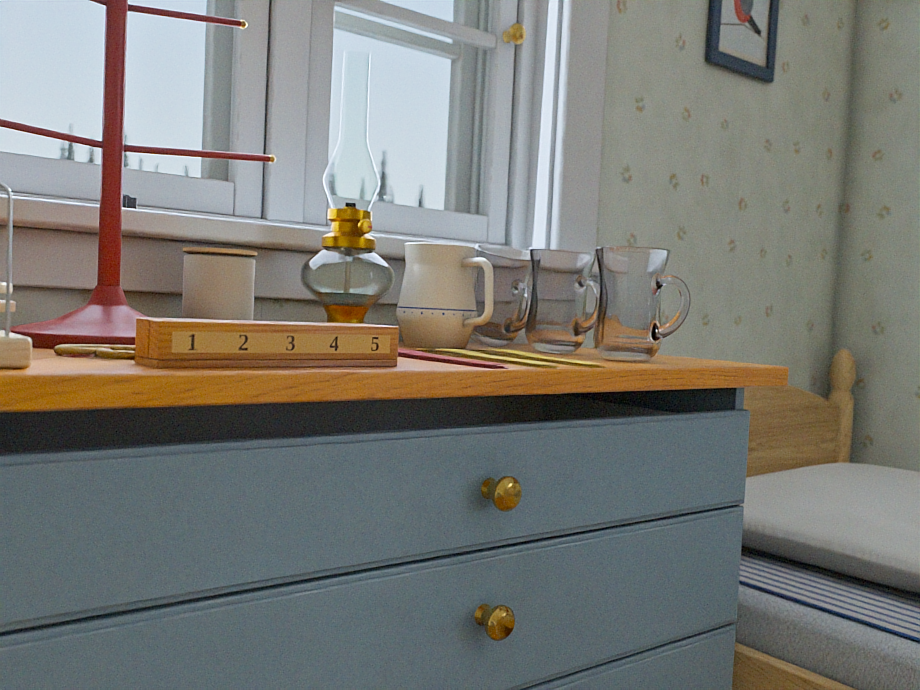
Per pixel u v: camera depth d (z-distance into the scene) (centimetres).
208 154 92.5
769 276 189.3
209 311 97.3
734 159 178.6
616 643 98.3
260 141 121.4
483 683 86.2
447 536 82.1
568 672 94.1
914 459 192.3
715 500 107.9
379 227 134.4
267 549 70.6
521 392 82.6
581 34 146.5
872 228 200.1
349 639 76.1
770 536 138.3
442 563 82.3
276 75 120.9
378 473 76.8
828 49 197.3
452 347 112.3
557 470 90.5
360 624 76.7
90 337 78.7
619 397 128.4
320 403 113.4
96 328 81.0
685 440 103.4
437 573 81.6
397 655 79.5
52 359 67.6
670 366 98.9
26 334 79.2
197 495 66.7
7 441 90.8
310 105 125.8
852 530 129.8
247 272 99.5
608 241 157.2
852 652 114.9
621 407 125.0
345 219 103.9
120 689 64.1
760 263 186.9
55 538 60.5
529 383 83.1
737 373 103.9
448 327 110.8
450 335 111.4
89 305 85.9
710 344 178.1
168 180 114.0
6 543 58.6
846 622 117.0
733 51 174.5
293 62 122.3
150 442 100.0
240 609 69.5
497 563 86.2
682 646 106.3
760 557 144.6
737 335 183.6
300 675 73.3
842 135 203.6
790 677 118.7
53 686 61.1
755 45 178.9
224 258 97.3
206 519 67.2
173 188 114.4
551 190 147.7
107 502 62.5
